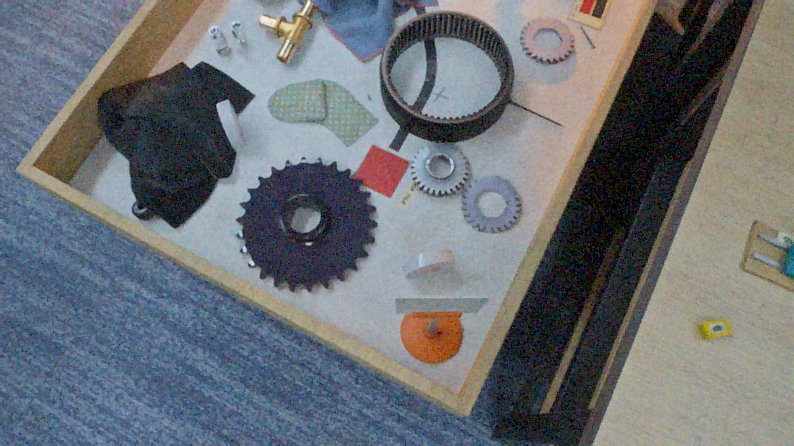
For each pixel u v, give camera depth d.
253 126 1.018
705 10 1.448
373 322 0.912
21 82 1.649
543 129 1.012
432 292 0.925
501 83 1.011
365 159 0.997
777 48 0.618
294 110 1.016
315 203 0.932
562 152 0.998
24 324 1.436
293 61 1.058
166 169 0.920
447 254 0.876
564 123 1.015
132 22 0.974
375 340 0.903
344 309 0.918
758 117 0.593
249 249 0.934
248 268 0.940
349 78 1.046
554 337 1.302
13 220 1.520
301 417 1.364
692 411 0.506
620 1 1.093
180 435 1.353
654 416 0.505
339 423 1.359
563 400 0.916
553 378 1.261
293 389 1.383
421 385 0.790
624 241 1.007
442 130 0.961
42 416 1.368
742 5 0.810
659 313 0.532
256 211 0.954
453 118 1.020
